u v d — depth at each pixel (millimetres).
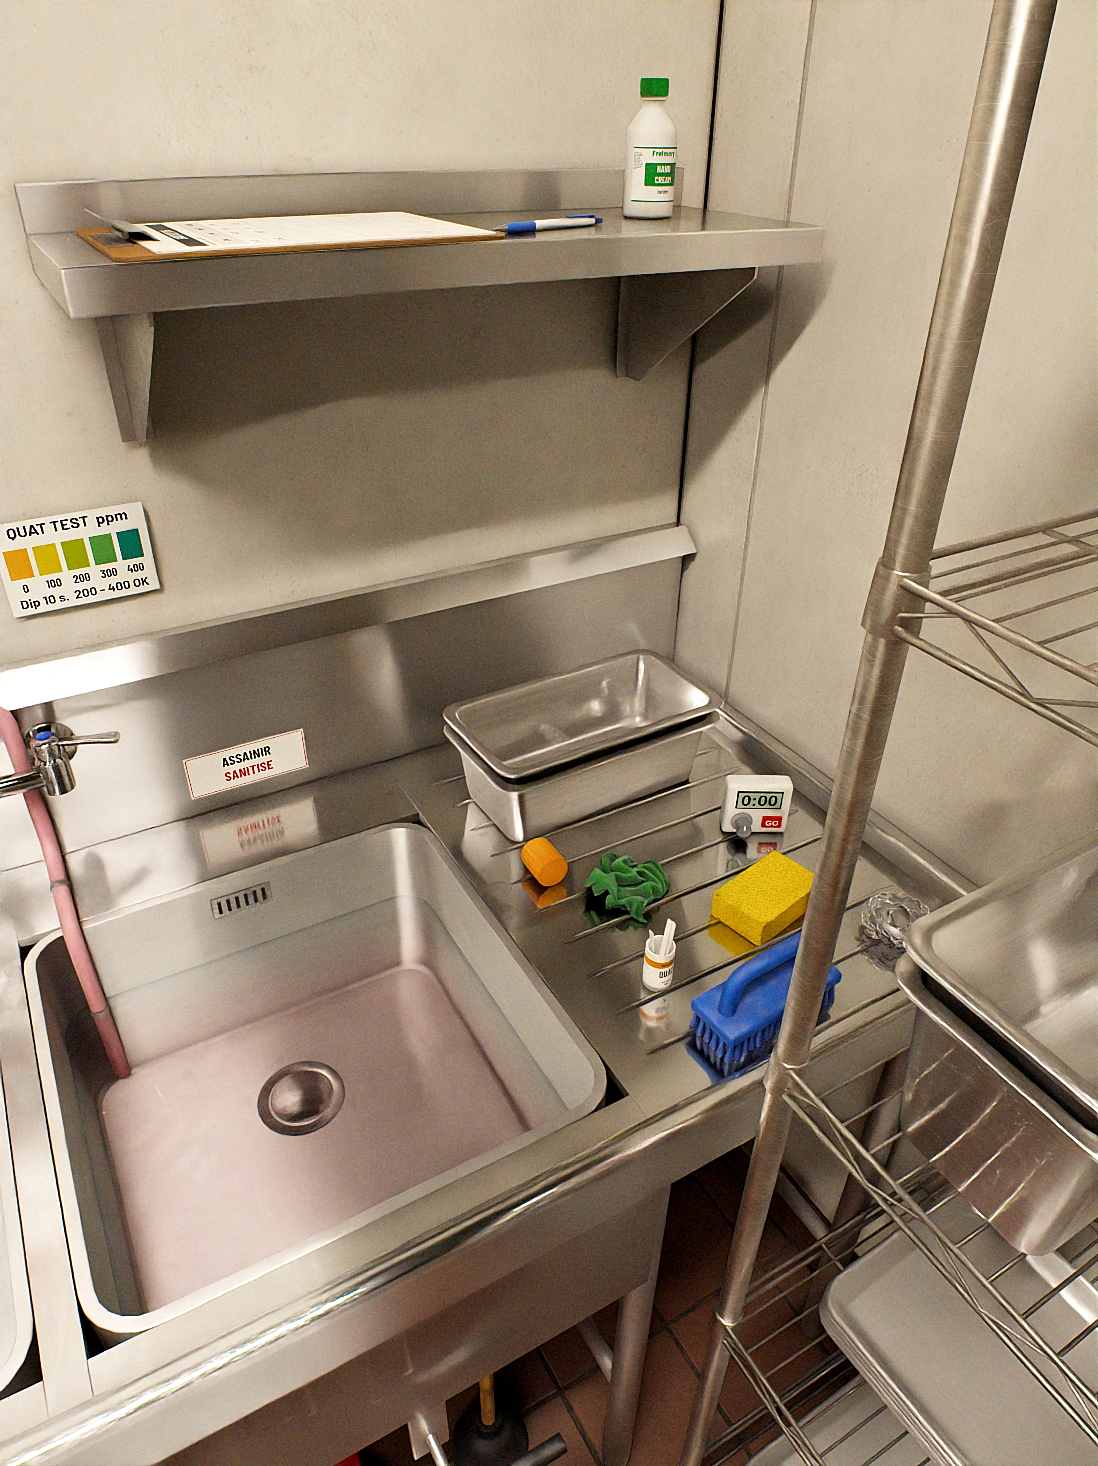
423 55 946
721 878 1125
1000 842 1047
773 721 1338
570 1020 951
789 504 1196
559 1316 952
